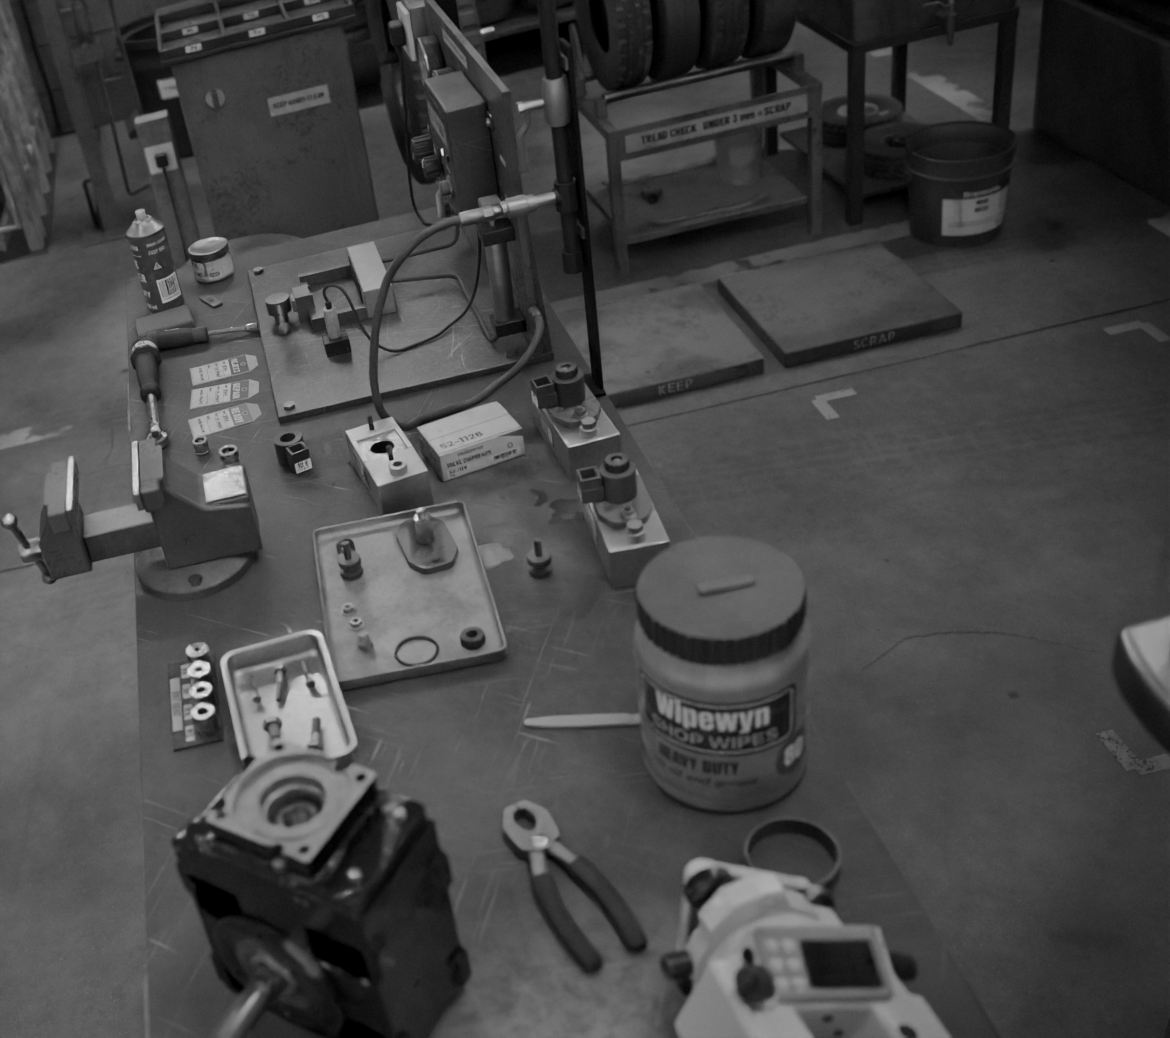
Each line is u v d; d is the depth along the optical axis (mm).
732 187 3954
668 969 1080
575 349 2050
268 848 1057
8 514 1699
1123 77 3625
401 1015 1109
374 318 1847
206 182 3666
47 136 5886
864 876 1206
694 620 1205
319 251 2533
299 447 1937
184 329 2322
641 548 1563
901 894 1182
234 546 1760
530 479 1807
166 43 3571
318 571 1717
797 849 1246
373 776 1087
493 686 1508
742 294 3595
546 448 1857
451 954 1164
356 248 2361
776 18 3529
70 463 1772
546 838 1301
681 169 4111
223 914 1174
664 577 1260
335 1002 1123
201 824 1147
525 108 1716
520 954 1222
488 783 1396
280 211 3728
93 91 5994
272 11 3564
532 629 1570
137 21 5495
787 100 3625
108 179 4960
